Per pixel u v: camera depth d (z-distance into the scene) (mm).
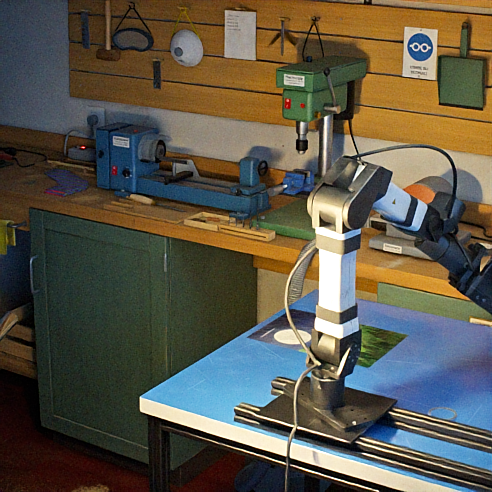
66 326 3324
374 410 1977
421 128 3047
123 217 3081
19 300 4130
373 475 1857
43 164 3590
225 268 3313
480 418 2026
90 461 3451
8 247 4091
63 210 3200
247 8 3254
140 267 3103
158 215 3049
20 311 3695
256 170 3059
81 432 3397
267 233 2857
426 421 1949
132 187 3233
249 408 2002
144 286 3112
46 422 3474
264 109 3310
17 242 4057
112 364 3258
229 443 2032
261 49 3263
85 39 3581
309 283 3401
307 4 3143
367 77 3098
